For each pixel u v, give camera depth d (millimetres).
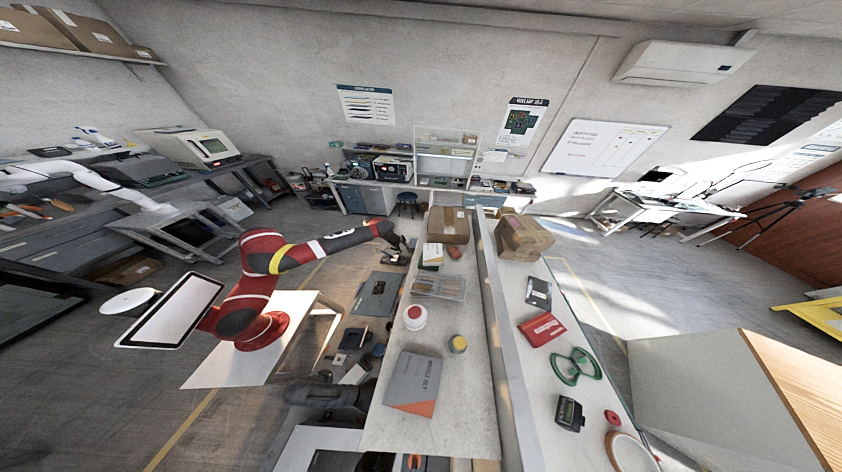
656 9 1209
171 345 508
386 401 363
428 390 381
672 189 2572
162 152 1787
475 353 476
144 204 1357
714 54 1381
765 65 1533
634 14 1295
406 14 1405
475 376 436
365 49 1607
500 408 380
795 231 2316
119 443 894
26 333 1219
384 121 2078
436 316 550
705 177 2392
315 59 1682
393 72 1723
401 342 485
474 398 403
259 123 2188
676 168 2317
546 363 483
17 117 1271
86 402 996
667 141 2064
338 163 2571
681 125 1928
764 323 1696
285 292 1033
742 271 2281
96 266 1643
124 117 1683
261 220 2441
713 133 1954
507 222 761
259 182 2902
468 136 1813
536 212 3095
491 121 2011
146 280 1612
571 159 2292
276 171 2667
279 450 528
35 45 1196
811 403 706
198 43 1644
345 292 1653
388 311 888
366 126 2138
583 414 406
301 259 566
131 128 1728
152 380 1086
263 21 1509
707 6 1137
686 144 2077
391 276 1062
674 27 1399
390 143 2287
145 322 467
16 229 1073
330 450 492
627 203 2463
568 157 2273
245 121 2180
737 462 778
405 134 2185
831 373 799
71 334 1246
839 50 1441
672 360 1118
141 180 1516
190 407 1008
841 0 988
